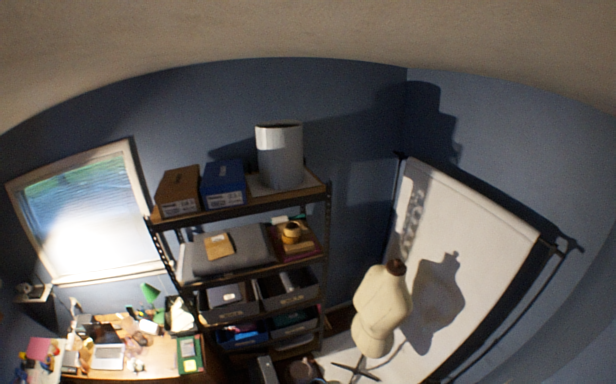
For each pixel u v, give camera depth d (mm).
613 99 194
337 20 393
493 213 870
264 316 1445
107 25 187
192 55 697
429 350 1333
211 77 1052
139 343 1211
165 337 1351
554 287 680
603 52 87
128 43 316
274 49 825
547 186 714
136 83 897
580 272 543
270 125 1066
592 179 478
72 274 1166
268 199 1076
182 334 1398
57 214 950
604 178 417
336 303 2440
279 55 1054
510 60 399
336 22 410
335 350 2044
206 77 1042
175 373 1122
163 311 1413
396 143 1699
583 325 231
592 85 221
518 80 658
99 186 1043
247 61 1080
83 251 1142
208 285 1153
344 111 1426
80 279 1157
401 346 1647
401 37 491
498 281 853
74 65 286
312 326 1742
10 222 729
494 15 188
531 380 291
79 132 849
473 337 1201
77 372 839
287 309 1490
